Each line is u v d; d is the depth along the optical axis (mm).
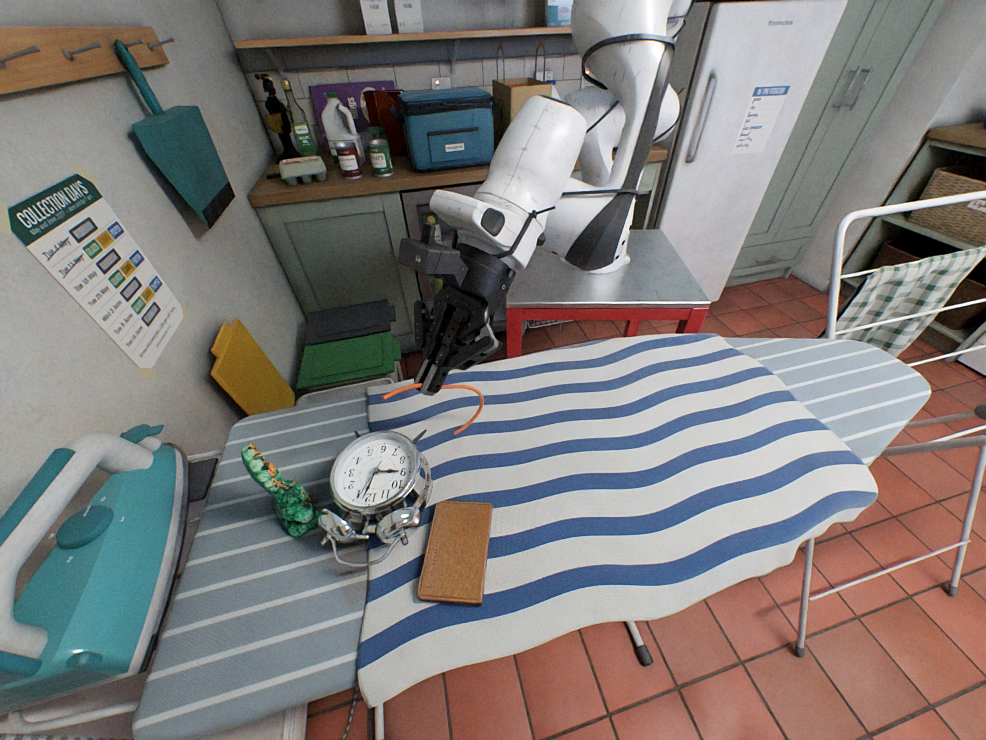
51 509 345
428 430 551
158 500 444
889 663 1016
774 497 460
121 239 692
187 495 489
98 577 358
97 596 348
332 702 990
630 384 607
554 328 2158
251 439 549
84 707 476
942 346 1919
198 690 341
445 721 957
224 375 859
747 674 1009
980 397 1691
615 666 1028
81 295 587
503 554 420
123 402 627
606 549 420
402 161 1568
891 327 943
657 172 1657
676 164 1613
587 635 1081
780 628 1081
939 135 1720
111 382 611
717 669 1017
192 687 343
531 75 1781
